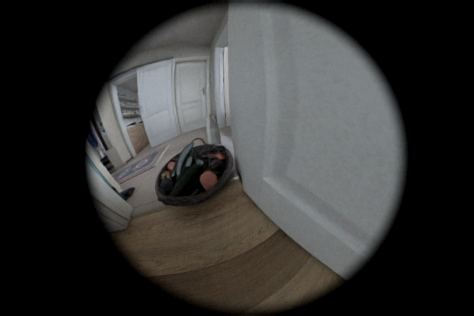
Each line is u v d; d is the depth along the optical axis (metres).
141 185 0.309
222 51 0.679
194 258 0.099
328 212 0.076
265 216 0.280
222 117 1.541
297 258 0.098
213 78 1.126
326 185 0.079
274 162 0.174
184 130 1.699
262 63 0.081
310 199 0.111
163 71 0.502
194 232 0.195
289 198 0.154
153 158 0.701
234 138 0.399
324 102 0.052
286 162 0.140
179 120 1.501
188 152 0.371
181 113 1.451
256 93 0.130
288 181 0.150
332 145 0.063
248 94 0.147
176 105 1.251
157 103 0.842
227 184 0.435
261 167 0.205
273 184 0.191
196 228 0.213
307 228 0.113
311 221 0.104
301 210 0.127
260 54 0.069
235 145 0.416
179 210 0.265
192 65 0.879
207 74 1.185
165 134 1.300
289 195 0.156
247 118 0.183
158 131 1.147
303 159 0.107
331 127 0.058
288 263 0.092
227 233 0.218
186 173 0.325
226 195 0.378
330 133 0.061
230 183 0.441
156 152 0.873
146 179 0.380
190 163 0.376
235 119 0.329
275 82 0.095
